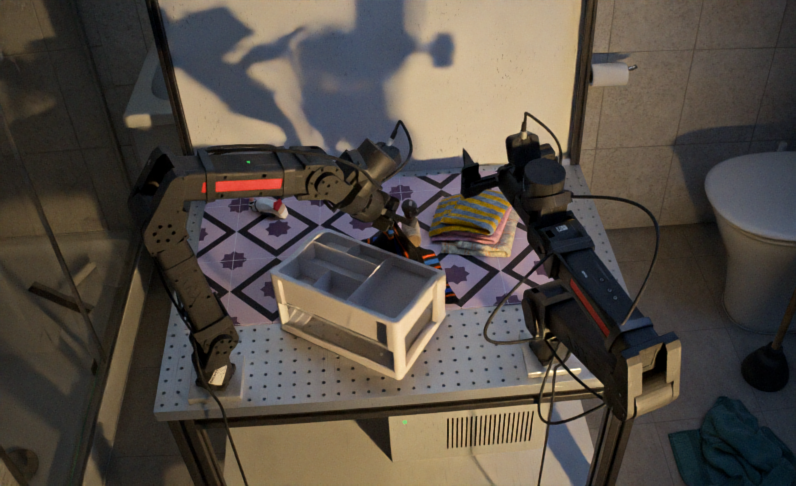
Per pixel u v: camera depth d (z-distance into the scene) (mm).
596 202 2579
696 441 2031
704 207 2616
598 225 1622
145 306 2492
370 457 1788
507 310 1463
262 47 1558
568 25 1569
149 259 2595
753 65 2256
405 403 1349
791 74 2281
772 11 2140
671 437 2046
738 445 1942
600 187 2538
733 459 1950
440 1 1516
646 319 1070
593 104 2328
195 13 1503
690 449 2015
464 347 1404
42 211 1772
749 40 2200
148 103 1780
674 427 2074
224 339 1266
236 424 1377
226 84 1612
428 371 1368
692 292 2431
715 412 2053
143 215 1077
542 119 1715
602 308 1076
